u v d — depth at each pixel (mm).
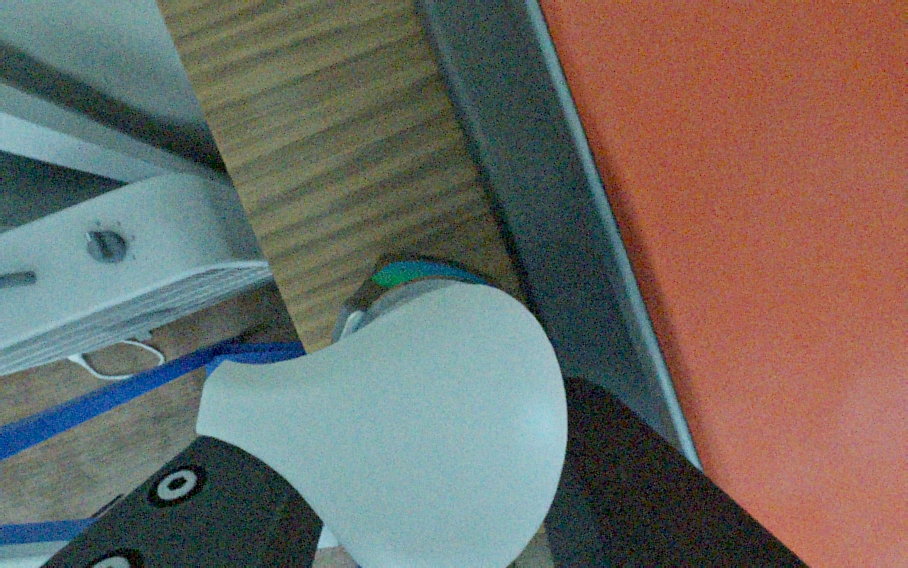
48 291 463
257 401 50
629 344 200
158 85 592
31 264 460
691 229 107
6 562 233
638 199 106
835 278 110
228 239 515
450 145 218
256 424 50
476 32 186
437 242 221
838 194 108
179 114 683
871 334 111
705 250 108
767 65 105
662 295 108
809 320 110
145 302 555
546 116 190
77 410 517
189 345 987
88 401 534
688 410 115
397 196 219
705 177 106
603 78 103
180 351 986
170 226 467
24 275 451
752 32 104
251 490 70
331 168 216
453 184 220
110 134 523
